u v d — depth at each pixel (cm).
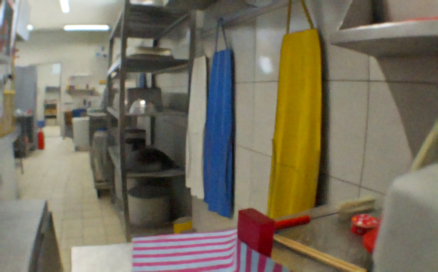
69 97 724.8
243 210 40.5
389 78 64.8
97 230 223.7
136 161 194.0
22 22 298.8
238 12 132.3
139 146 229.3
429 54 50.3
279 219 61.3
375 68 68.7
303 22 93.5
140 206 202.6
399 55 58.8
